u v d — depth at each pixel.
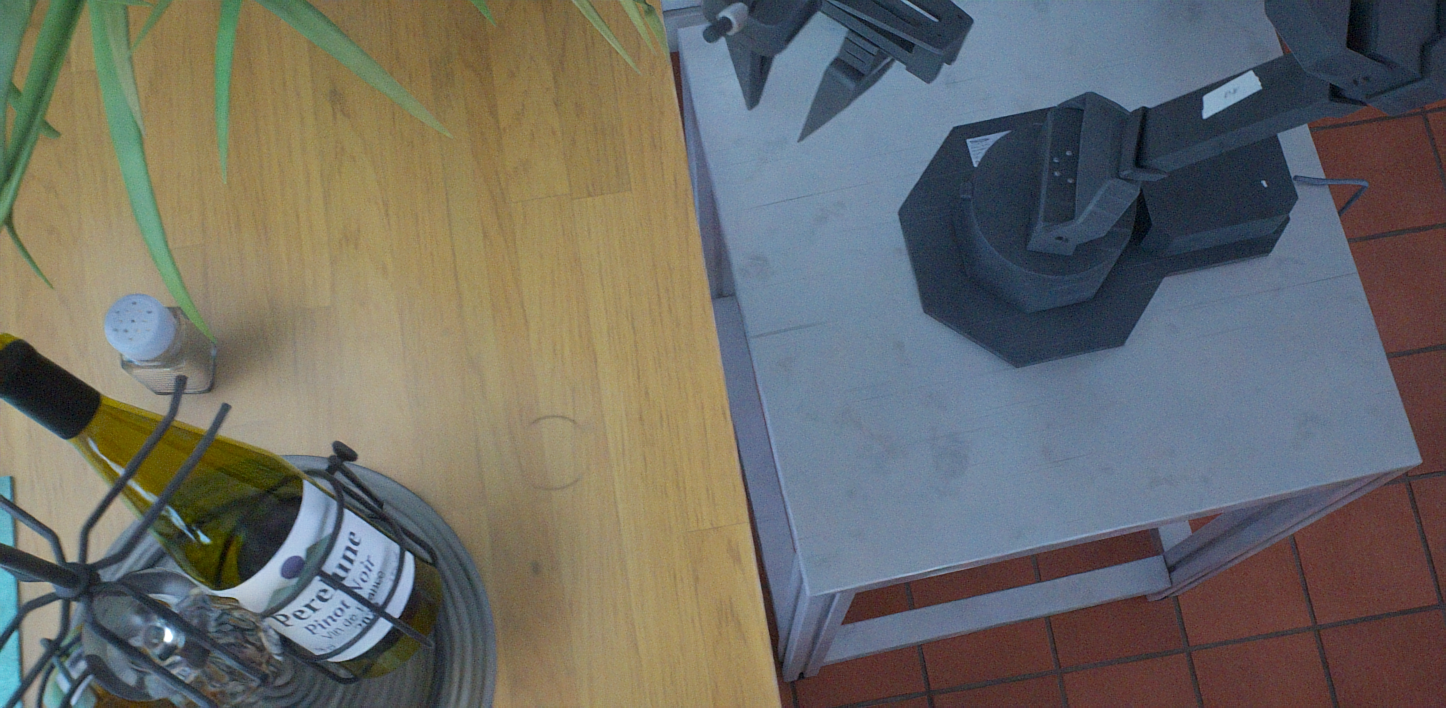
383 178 1.128
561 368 1.090
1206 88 1.051
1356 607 1.939
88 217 1.122
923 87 1.325
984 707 1.909
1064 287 1.215
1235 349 1.262
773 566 1.817
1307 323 1.268
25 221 1.121
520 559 1.054
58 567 0.696
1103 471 1.236
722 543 1.056
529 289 1.105
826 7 0.835
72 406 0.816
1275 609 1.939
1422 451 1.991
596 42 1.156
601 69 1.150
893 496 1.232
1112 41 1.335
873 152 1.309
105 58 0.884
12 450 1.077
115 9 0.864
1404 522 1.967
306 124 1.140
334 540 0.896
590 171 1.129
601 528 1.060
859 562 1.218
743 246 1.288
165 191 1.126
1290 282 1.277
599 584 1.050
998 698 1.912
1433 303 2.043
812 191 1.301
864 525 1.226
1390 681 1.915
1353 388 1.253
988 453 1.241
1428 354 2.024
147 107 1.144
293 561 0.890
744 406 1.868
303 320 1.100
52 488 1.069
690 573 1.051
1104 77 1.326
